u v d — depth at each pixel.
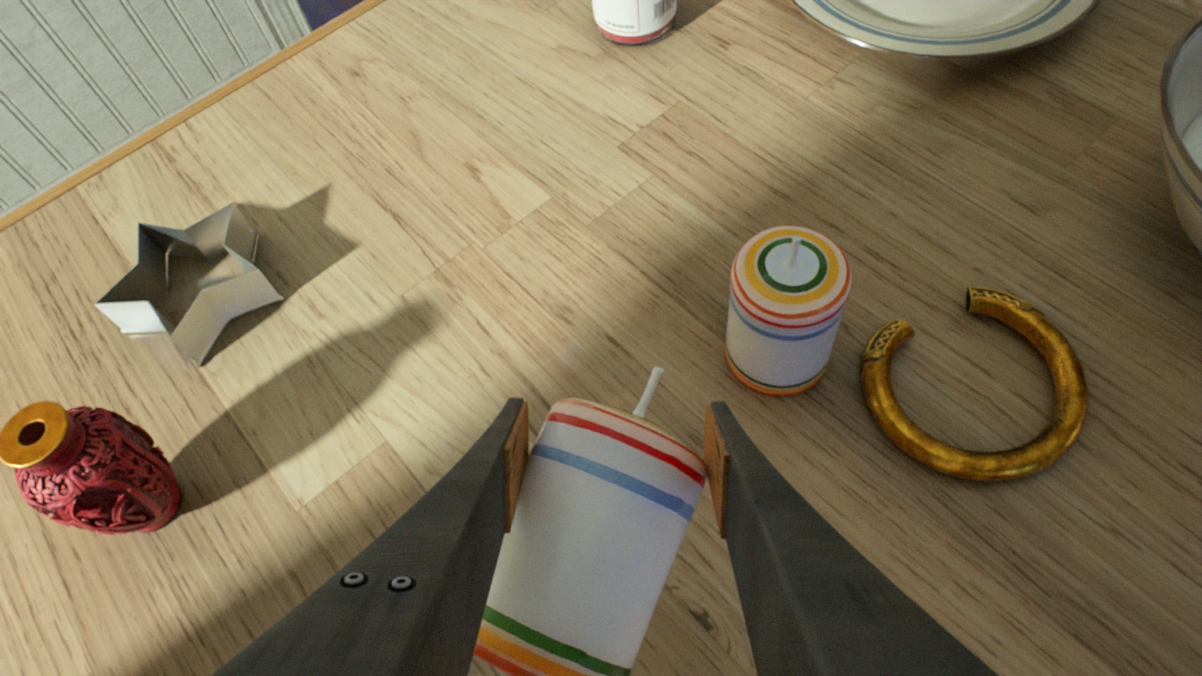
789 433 0.302
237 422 0.331
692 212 0.362
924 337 0.317
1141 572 0.263
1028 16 0.383
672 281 0.344
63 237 0.397
